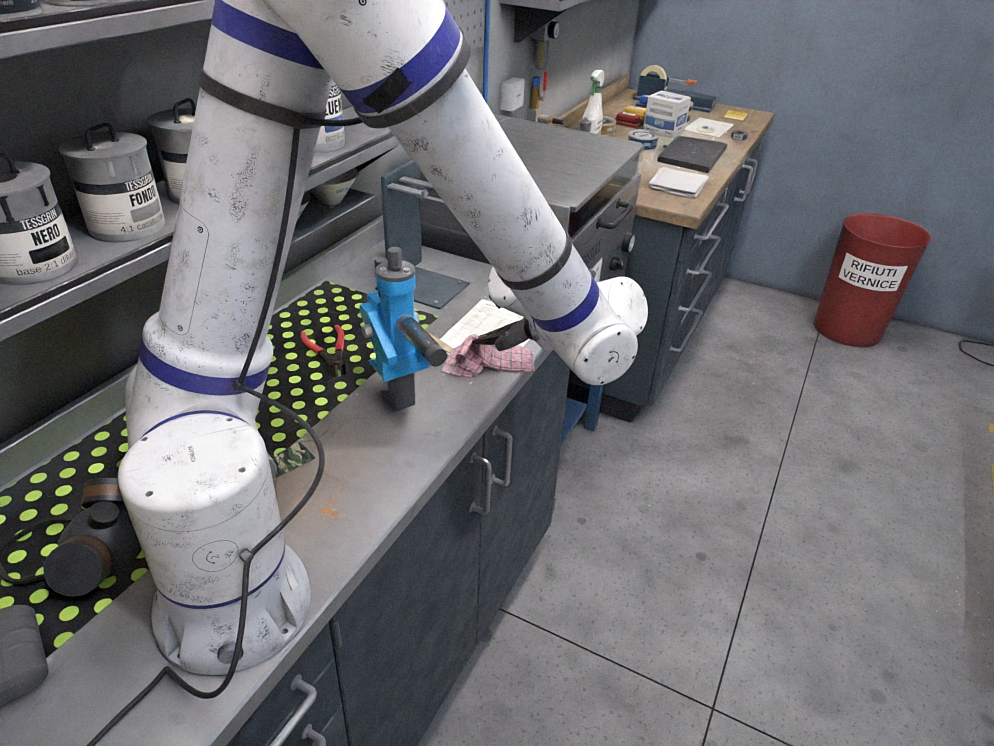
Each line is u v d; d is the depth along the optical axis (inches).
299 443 49.46
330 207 62.39
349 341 59.81
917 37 114.43
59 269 39.13
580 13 107.59
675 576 86.67
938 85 116.36
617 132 112.69
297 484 46.46
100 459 47.48
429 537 52.60
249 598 34.67
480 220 31.56
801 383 119.88
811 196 133.50
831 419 112.47
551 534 91.09
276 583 36.02
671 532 92.25
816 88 124.21
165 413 35.21
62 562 37.80
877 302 123.77
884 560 90.20
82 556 37.88
